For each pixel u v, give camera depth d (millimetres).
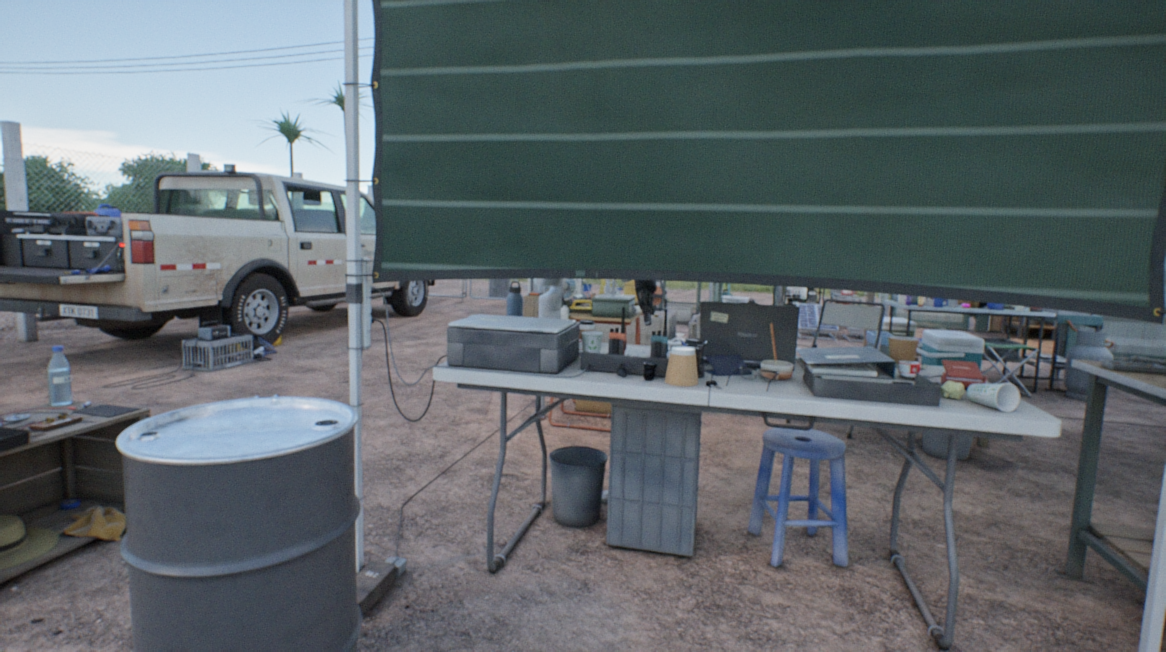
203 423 1411
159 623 1184
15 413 2288
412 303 9102
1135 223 1412
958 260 1513
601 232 1743
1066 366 5086
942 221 1521
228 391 4460
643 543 2277
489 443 3484
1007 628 1897
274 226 6190
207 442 1284
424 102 1825
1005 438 1644
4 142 5902
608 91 1692
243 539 1180
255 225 5943
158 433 1332
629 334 6166
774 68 1586
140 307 4849
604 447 3478
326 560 1311
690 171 1659
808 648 1773
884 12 1503
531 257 1788
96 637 1726
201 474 1144
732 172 1636
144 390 4417
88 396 4213
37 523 2279
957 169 1505
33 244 5192
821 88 1561
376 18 1815
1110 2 1378
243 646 1202
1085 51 1410
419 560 2191
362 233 7663
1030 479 3179
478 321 2067
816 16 1539
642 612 1922
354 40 1829
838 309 4192
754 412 1801
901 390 1704
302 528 1251
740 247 1644
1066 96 1430
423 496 2740
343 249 7256
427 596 1971
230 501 1163
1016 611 1989
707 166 1648
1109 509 2827
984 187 1493
